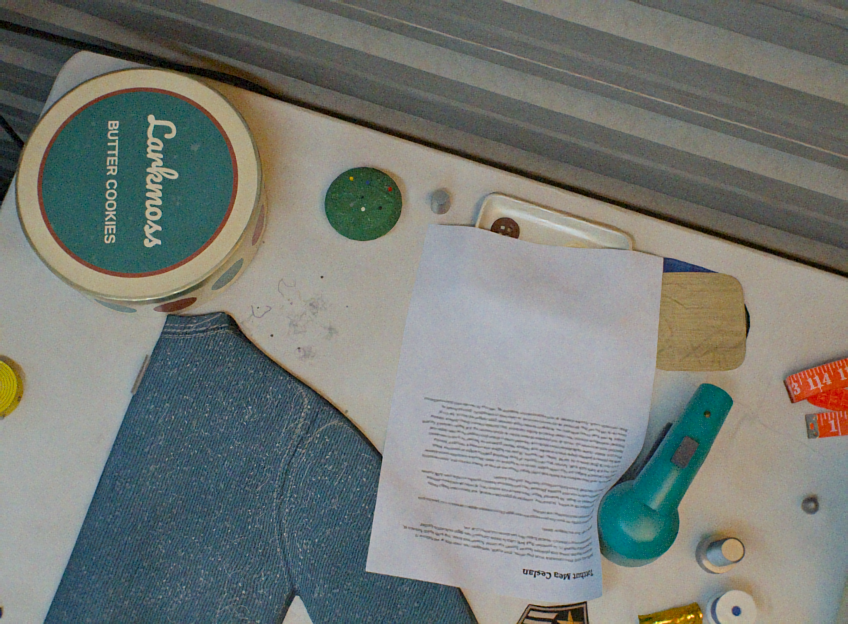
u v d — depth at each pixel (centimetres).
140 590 102.6
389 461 106.3
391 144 113.9
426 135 119.0
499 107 106.5
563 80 97.6
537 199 112.6
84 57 116.0
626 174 111.1
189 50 120.5
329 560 103.5
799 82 87.3
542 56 95.2
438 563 103.9
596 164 111.2
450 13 93.5
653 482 99.6
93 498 104.8
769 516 106.0
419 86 107.8
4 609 104.7
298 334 109.9
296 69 113.1
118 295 103.3
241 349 108.1
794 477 106.8
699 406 101.7
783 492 106.5
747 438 107.5
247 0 105.2
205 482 105.2
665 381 108.7
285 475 105.3
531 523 105.9
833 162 95.8
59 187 105.5
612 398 108.3
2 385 107.4
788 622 104.0
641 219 112.1
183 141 106.4
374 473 105.6
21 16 123.3
